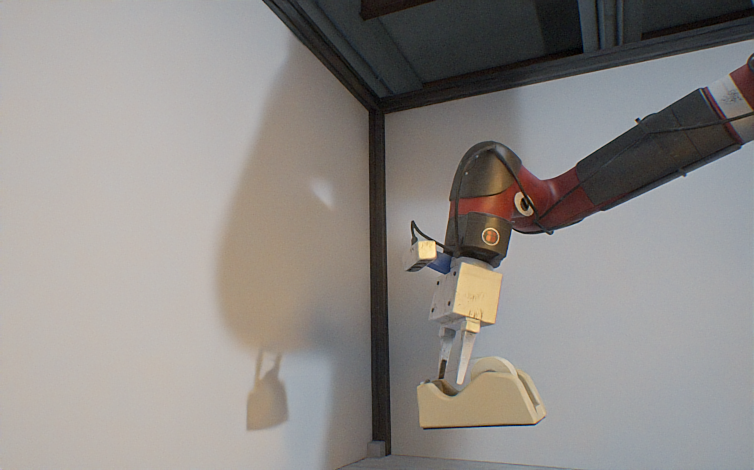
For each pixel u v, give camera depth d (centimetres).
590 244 145.1
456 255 75.2
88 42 79.3
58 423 69.3
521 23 385.3
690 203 138.1
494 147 79.3
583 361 139.9
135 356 80.9
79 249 74.2
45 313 69.1
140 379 81.4
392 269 165.6
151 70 89.9
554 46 413.4
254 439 104.7
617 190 80.8
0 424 63.1
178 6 97.7
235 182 107.1
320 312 133.2
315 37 137.1
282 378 115.3
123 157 82.6
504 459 142.4
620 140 80.8
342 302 144.9
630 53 147.7
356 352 149.6
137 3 88.8
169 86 93.3
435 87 168.5
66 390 70.6
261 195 114.9
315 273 132.9
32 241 68.5
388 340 160.9
